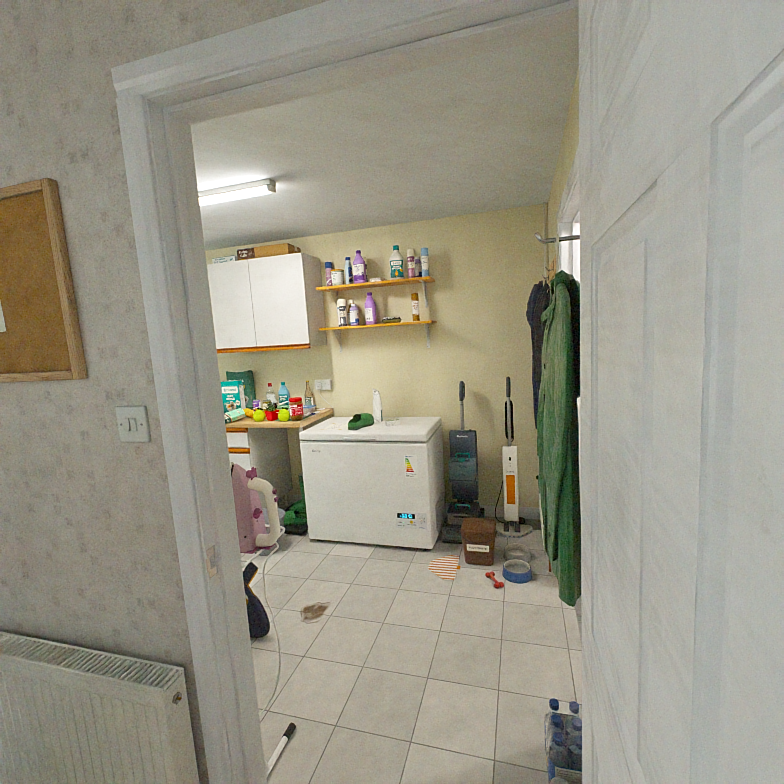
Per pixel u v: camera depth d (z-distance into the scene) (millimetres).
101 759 1047
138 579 1063
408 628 2197
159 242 894
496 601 2371
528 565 2609
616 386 466
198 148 1858
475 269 3216
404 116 1695
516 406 3277
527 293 3138
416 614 2303
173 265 919
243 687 1095
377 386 3570
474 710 1700
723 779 241
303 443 3086
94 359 1000
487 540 2689
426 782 1439
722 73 218
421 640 2106
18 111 958
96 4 864
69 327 979
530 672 1869
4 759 1162
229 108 917
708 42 232
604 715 573
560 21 700
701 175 245
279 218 2985
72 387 1033
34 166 968
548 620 2192
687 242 266
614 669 512
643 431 379
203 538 987
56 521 1116
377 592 2522
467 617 2253
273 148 1903
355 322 3332
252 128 1715
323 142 1875
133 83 852
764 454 193
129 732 1004
